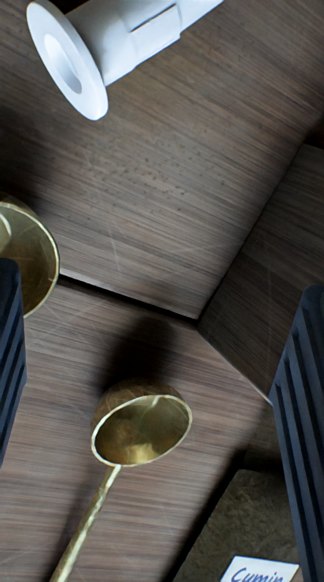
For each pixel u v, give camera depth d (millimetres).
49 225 226
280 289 238
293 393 90
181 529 318
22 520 273
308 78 248
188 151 238
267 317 239
